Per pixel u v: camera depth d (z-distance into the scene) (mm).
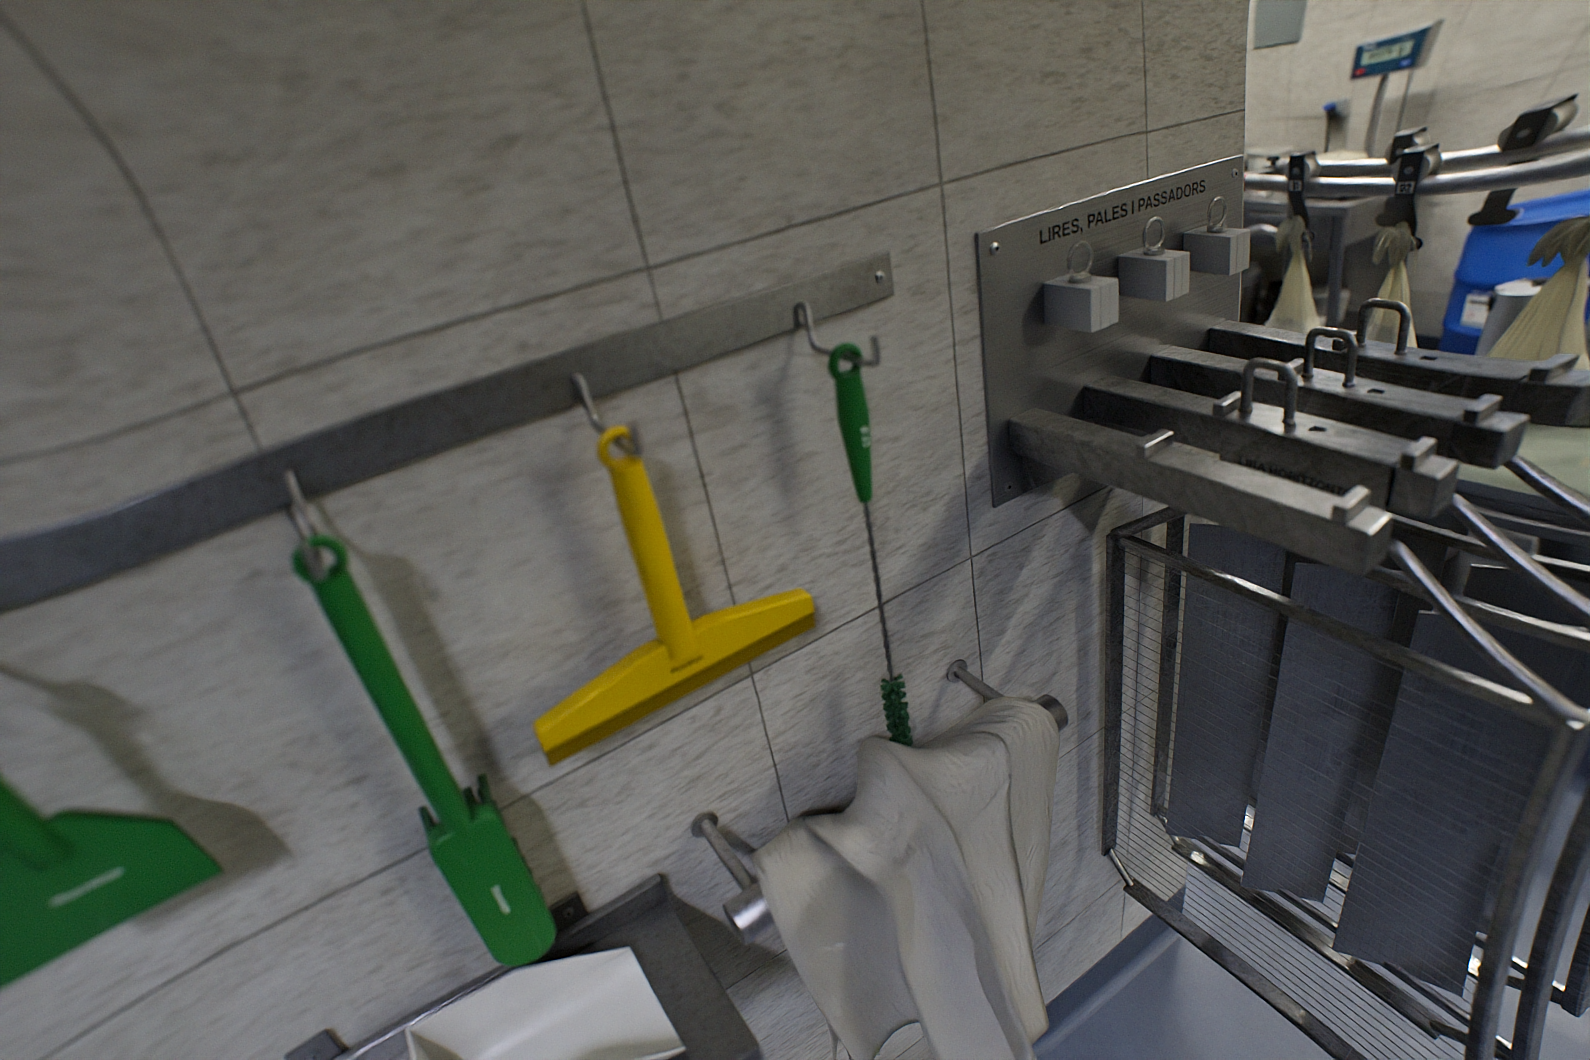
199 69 438
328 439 530
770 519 748
